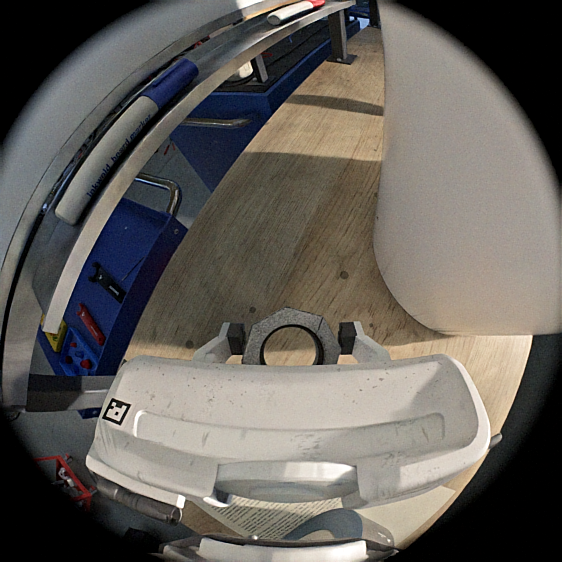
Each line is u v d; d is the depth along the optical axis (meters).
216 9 0.107
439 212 0.090
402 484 0.051
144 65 0.103
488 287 0.083
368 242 0.260
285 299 0.263
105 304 0.439
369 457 0.071
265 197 0.305
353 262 0.258
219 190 0.326
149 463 0.069
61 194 0.110
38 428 1.321
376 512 0.164
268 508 0.193
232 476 0.063
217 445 0.083
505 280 0.068
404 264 0.165
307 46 0.471
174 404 0.098
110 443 0.073
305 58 0.450
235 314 0.270
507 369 0.176
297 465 0.062
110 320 0.424
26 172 0.075
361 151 0.297
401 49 0.052
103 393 0.211
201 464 0.072
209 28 0.118
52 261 0.106
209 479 0.066
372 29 0.449
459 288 0.108
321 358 0.153
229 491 0.078
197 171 0.948
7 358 0.091
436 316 0.168
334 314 0.247
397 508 0.159
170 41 0.104
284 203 0.297
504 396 0.167
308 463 0.063
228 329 0.161
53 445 1.227
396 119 0.091
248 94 0.430
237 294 0.276
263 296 0.269
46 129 0.073
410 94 0.066
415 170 0.094
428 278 0.137
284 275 0.270
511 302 0.072
